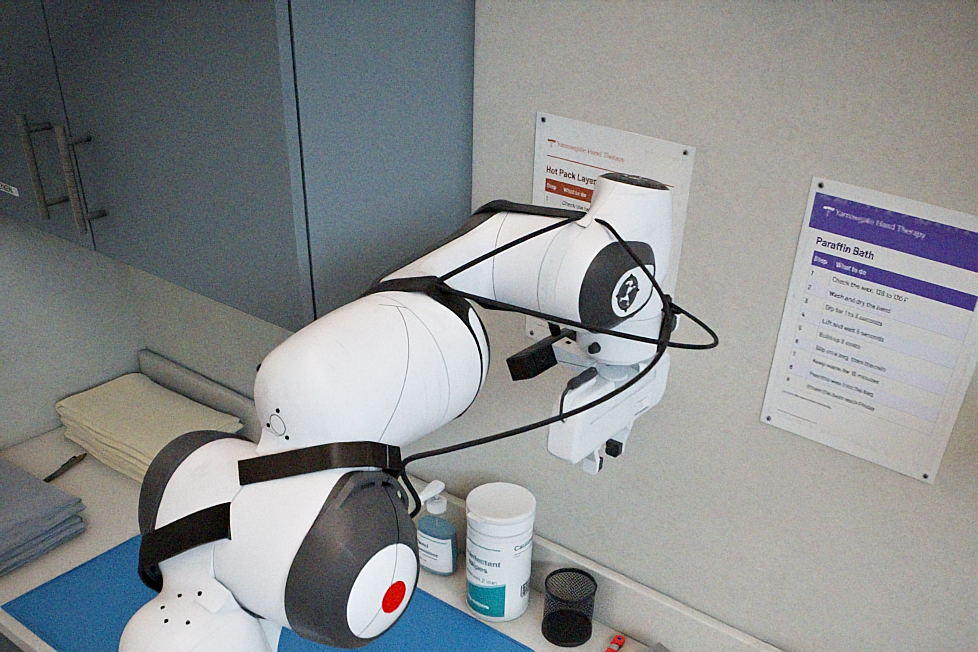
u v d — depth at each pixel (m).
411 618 1.469
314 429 0.591
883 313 1.026
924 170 0.934
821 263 1.040
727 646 1.364
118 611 1.426
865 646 1.255
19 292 1.693
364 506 0.581
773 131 1.003
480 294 0.867
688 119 1.051
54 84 1.181
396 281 0.675
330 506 0.575
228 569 0.591
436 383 0.641
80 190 1.260
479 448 1.512
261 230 1.078
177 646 0.571
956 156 0.910
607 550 1.453
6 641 1.526
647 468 1.330
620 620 1.470
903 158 0.940
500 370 1.404
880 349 1.047
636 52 1.048
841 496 1.169
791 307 1.086
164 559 0.603
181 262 1.200
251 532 0.580
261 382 0.600
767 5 0.944
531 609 1.515
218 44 0.977
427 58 1.104
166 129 1.092
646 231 0.857
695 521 1.324
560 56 1.104
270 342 1.702
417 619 1.468
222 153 1.055
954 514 1.092
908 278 0.992
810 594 1.268
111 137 1.163
